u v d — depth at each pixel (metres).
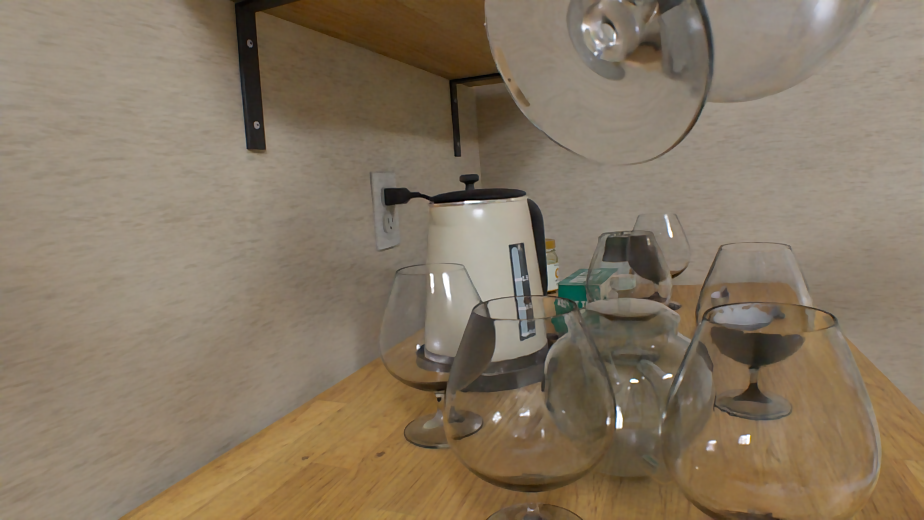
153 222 0.454
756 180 1.027
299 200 0.642
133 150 0.436
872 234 0.963
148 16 0.448
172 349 0.469
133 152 0.436
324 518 0.388
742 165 1.033
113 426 0.413
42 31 0.365
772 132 1.005
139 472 0.432
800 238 1.011
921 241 0.933
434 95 1.009
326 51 0.694
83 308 0.394
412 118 0.923
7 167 0.345
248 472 0.460
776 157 1.008
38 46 0.363
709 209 1.067
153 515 0.397
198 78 0.501
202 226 0.505
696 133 1.057
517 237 0.624
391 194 0.806
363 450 0.492
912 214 0.934
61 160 0.380
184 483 0.444
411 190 0.915
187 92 0.489
